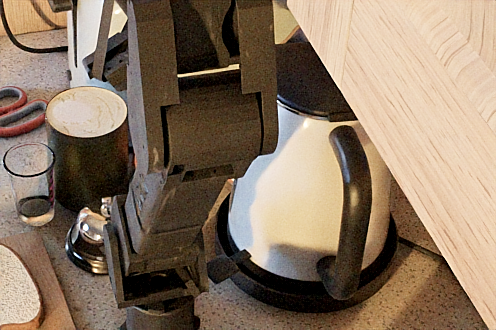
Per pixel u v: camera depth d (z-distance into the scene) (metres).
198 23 0.672
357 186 0.880
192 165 0.691
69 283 1.043
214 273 1.009
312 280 1.020
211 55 0.689
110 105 1.079
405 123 0.430
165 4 0.647
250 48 0.669
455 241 0.406
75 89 1.094
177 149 0.676
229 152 0.690
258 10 0.662
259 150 0.698
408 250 1.102
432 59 0.398
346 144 0.898
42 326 0.983
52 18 1.338
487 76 0.374
